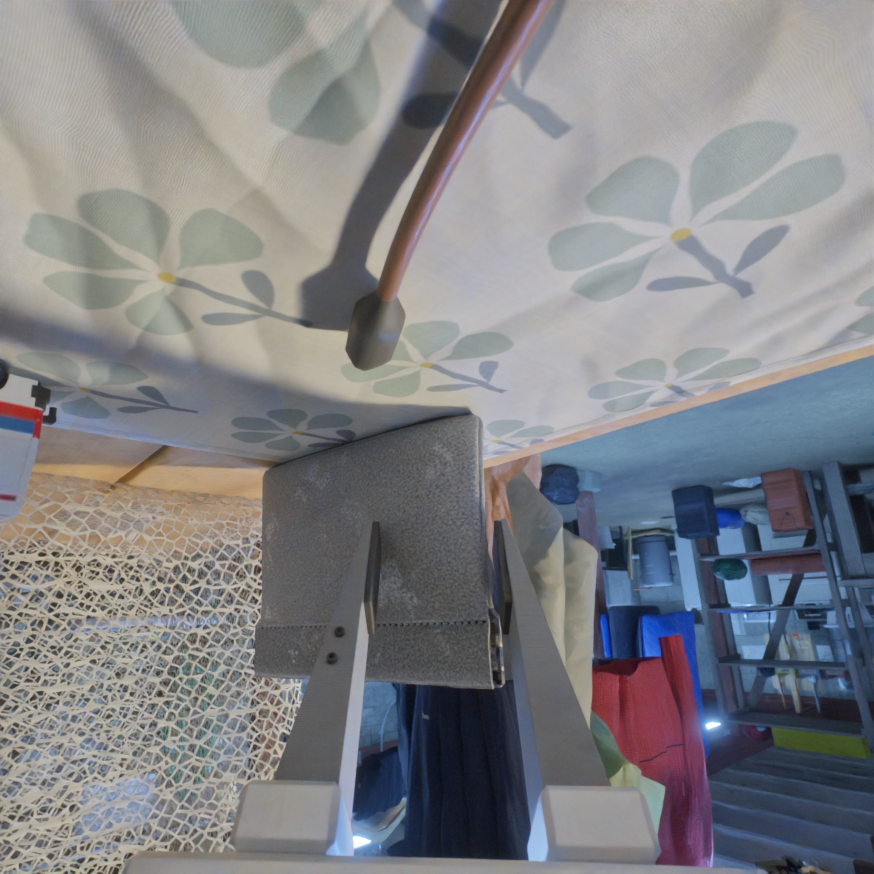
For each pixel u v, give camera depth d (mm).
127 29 63
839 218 97
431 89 71
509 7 58
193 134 76
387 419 189
